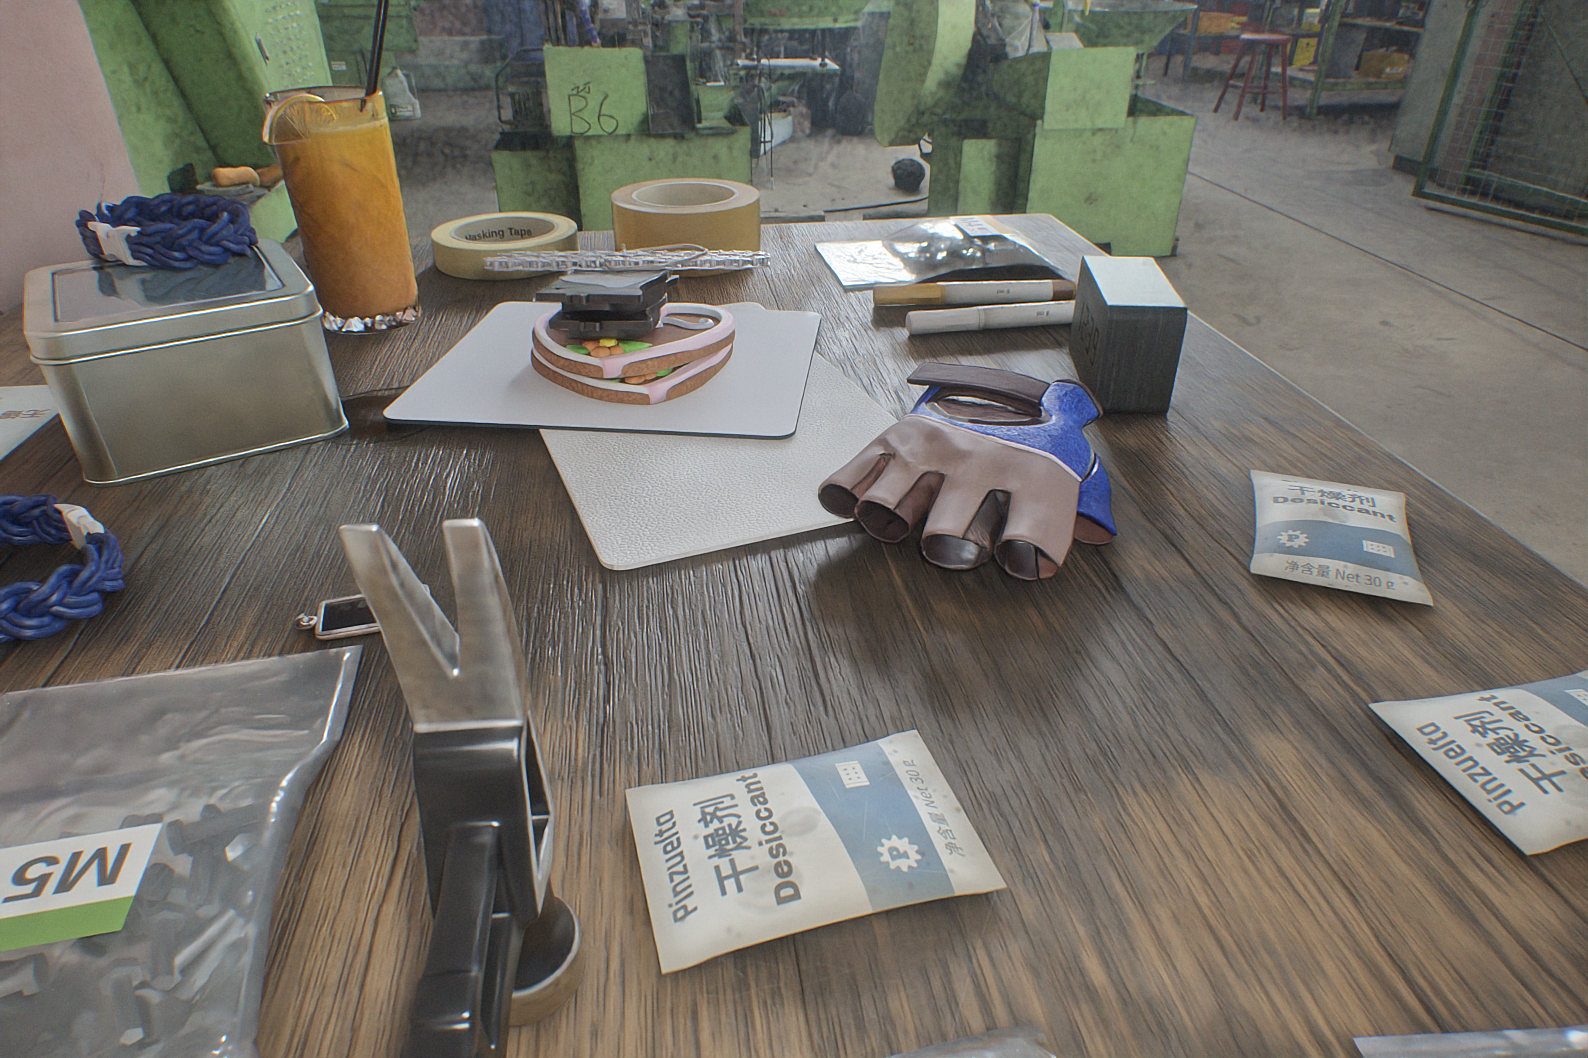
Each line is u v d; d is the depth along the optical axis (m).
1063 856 0.292
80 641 0.379
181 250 0.517
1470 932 0.270
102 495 0.475
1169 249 3.485
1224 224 4.157
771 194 4.625
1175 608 0.396
